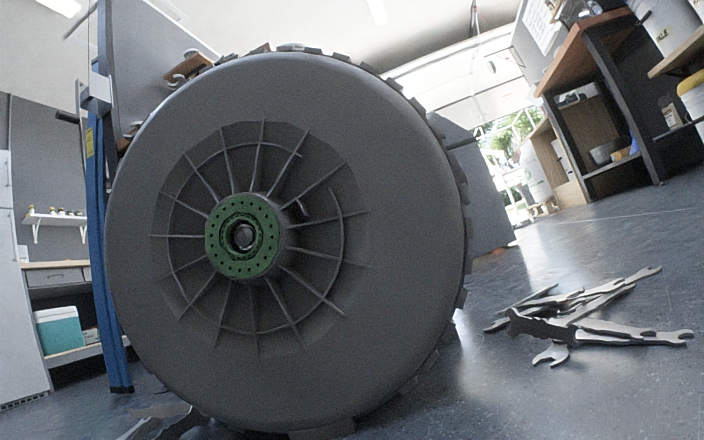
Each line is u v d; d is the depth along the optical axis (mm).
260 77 430
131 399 956
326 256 392
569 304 447
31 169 2520
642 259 519
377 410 419
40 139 2688
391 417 384
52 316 1967
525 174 3085
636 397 207
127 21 1368
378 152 395
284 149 416
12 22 1764
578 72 1936
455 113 6041
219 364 404
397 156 391
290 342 395
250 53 458
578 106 2180
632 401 205
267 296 423
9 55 2017
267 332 396
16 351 1409
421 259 377
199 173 432
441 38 4559
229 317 420
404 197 386
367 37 4057
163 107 452
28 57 2171
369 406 376
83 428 678
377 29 3949
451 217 376
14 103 2432
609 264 601
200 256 441
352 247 396
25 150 2490
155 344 421
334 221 408
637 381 225
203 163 431
